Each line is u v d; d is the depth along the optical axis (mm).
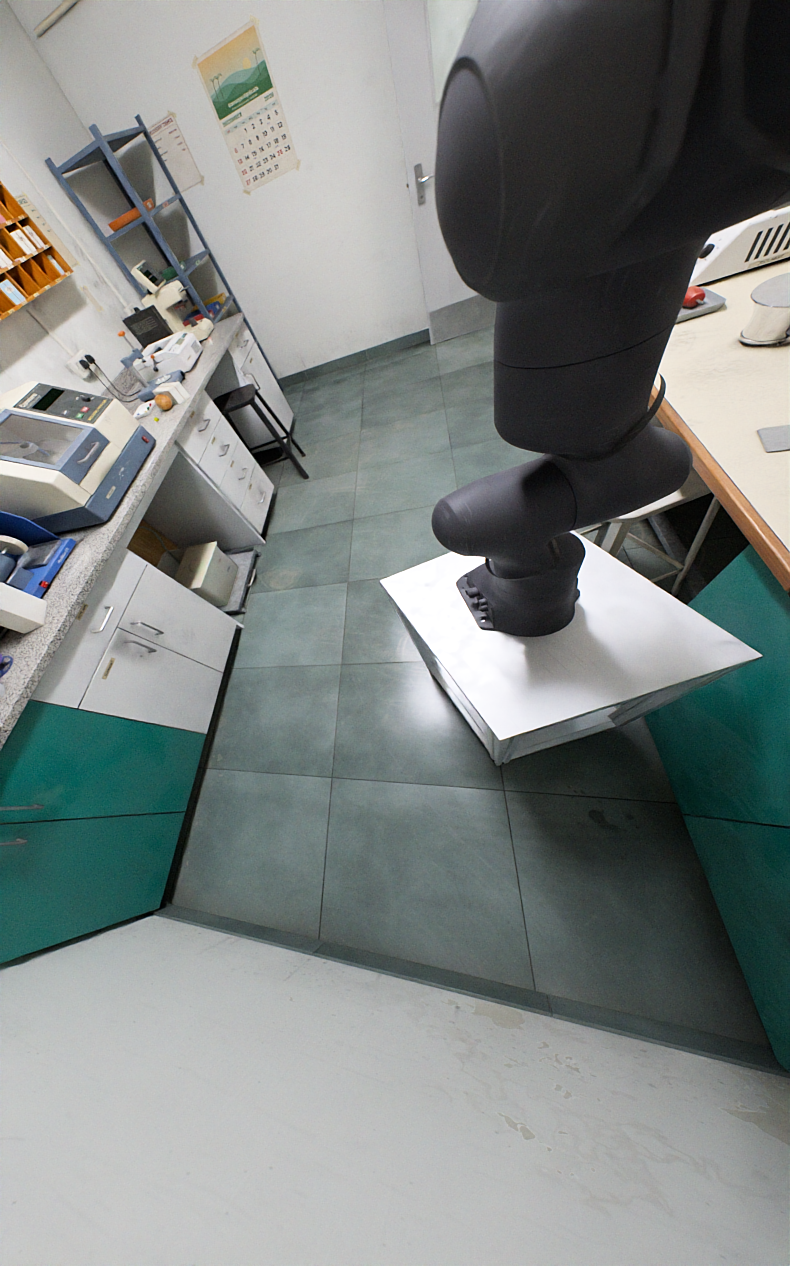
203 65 1979
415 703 1441
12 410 1257
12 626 1052
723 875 812
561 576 509
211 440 1898
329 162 2261
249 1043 690
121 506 1356
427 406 2570
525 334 254
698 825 885
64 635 1063
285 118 2120
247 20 1852
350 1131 532
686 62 100
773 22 96
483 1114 576
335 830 1288
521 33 112
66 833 1020
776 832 638
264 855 1320
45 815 979
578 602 677
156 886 1259
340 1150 504
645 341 245
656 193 134
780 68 100
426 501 2048
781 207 804
